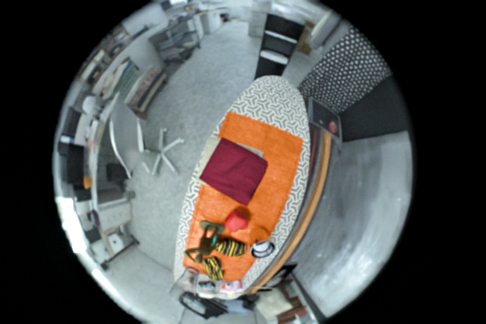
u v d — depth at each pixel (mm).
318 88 480
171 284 732
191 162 1142
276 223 277
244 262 269
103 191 747
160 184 1129
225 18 1088
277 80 301
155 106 1183
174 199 1121
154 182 1130
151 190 1124
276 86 299
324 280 182
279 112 294
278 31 302
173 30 651
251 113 293
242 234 275
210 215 278
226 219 261
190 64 1226
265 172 282
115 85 393
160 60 999
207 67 1215
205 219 277
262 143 287
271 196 281
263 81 300
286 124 292
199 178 268
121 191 1067
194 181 283
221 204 280
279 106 295
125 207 965
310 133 428
